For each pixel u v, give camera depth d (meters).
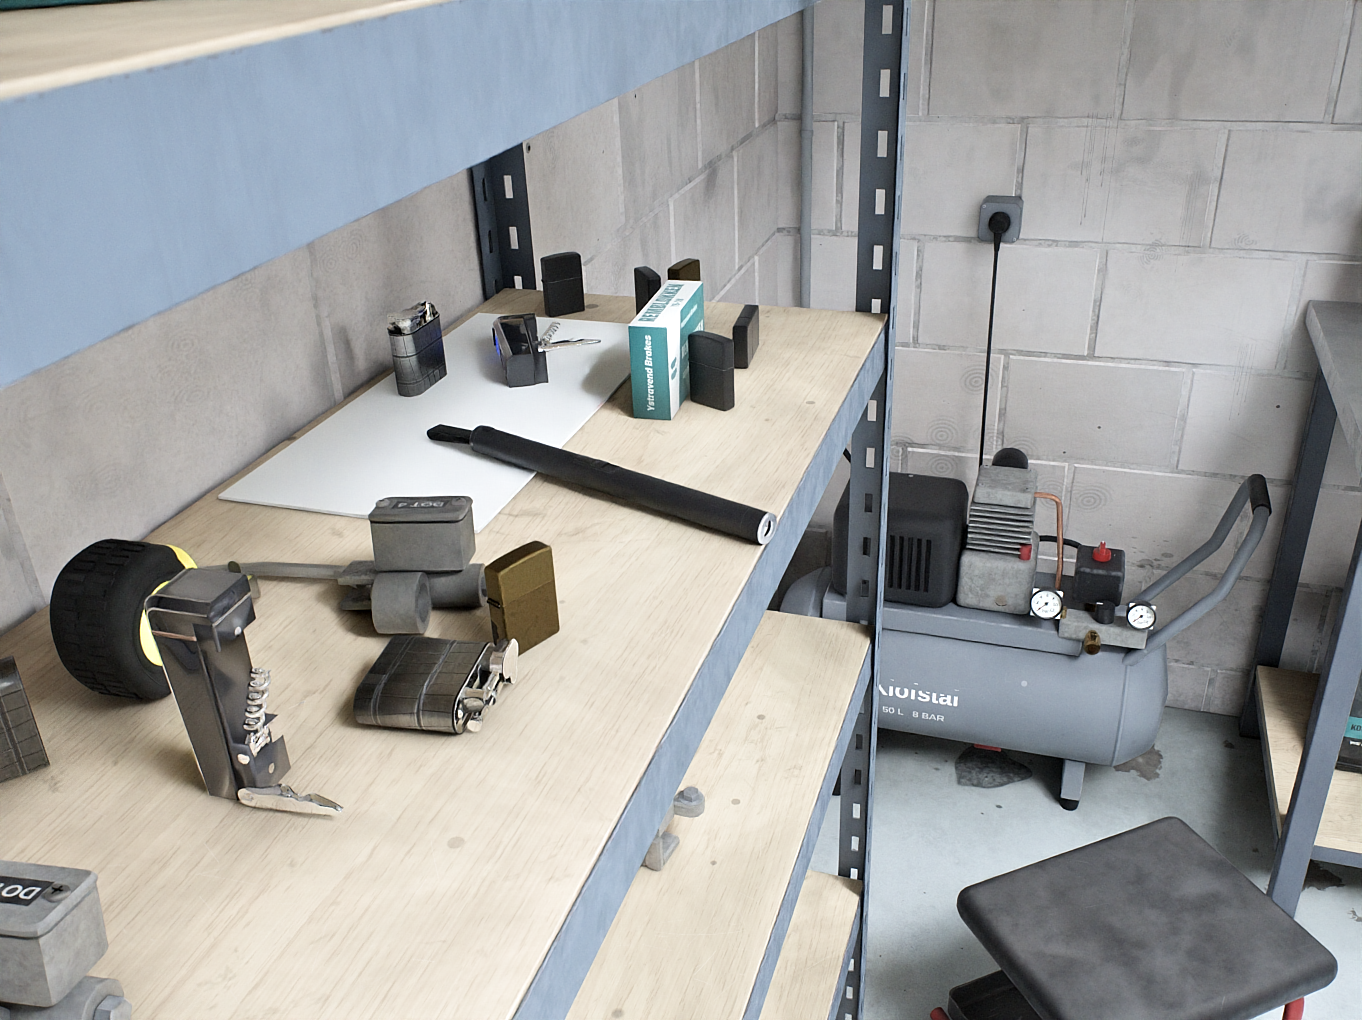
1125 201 2.094
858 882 1.440
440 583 0.679
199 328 0.825
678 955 0.896
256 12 0.288
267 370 0.900
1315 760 1.812
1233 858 2.132
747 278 2.144
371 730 0.595
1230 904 1.519
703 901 0.942
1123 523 2.362
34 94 0.199
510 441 0.839
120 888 0.507
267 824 0.538
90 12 0.305
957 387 2.342
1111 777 2.330
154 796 0.558
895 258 1.081
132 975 0.466
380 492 0.820
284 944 0.477
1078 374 2.256
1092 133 2.061
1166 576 2.158
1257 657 2.334
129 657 0.590
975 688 2.134
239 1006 0.451
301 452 0.882
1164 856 1.595
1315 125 1.957
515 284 1.230
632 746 0.577
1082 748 2.123
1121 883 1.556
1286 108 1.954
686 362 0.944
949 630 2.140
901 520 2.083
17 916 0.413
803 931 1.377
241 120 0.247
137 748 0.589
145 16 0.290
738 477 0.827
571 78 0.395
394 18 0.295
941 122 2.134
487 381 0.993
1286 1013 1.498
